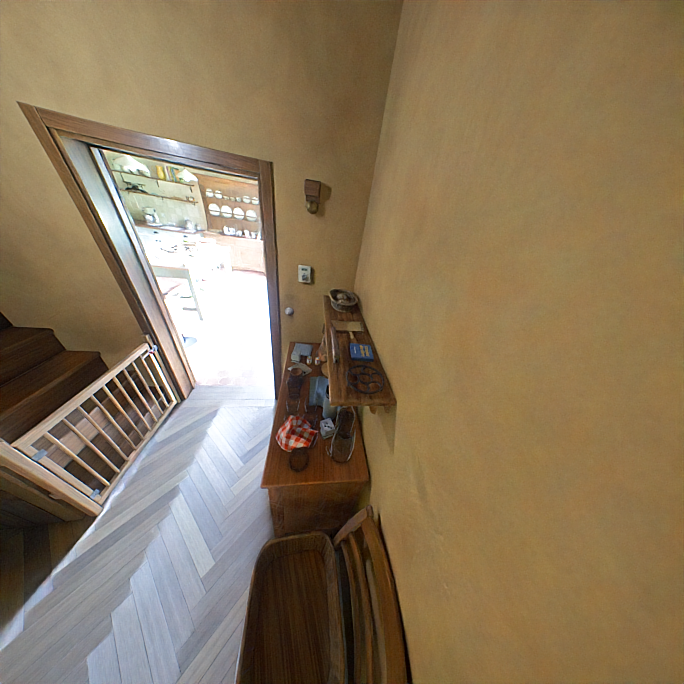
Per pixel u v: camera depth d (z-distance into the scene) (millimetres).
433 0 666
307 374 1479
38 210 1195
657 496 200
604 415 233
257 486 1604
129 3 872
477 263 415
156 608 1126
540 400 293
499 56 403
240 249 5243
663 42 219
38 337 1507
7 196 1156
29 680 972
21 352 1451
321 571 970
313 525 1323
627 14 245
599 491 235
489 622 360
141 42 919
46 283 1407
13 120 1014
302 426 1041
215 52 945
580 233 262
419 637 552
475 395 402
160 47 928
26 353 1474
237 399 2232
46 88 969
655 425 202
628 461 216
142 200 4871
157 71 961
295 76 1000
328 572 939
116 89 981
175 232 4805
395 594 669
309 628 847
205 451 1763
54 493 1161
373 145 1162
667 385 197
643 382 209
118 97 993
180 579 1206
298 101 1044
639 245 217
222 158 1123
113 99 995
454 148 510
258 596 867
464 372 432
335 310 1316
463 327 442
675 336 194
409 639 598
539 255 305
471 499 401
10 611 1094
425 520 543
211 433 1895
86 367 1658
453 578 441
